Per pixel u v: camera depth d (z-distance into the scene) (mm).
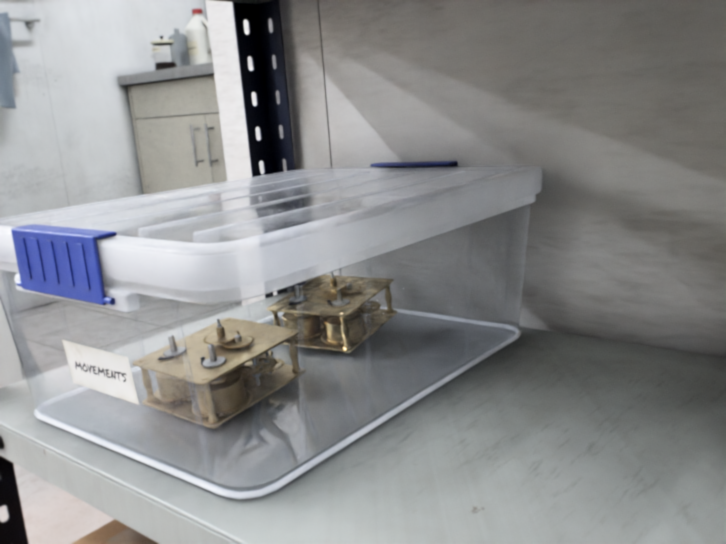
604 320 640
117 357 447
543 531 365
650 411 486
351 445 470
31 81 2927
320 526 384
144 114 3195
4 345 1698
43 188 3003
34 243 446
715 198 559
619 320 631
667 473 409
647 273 606
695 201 569
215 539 393
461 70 676
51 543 1302
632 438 452
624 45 578
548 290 668
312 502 407
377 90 744
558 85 619
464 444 460
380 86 741
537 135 641
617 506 381
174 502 420
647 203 593
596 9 586
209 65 2783
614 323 634
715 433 450
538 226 660
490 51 653
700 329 589
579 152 620
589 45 595
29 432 536
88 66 3101
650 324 614
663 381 532
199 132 2977
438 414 506
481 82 666
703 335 588
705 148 556
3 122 2860
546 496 395
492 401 520
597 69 595
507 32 639
